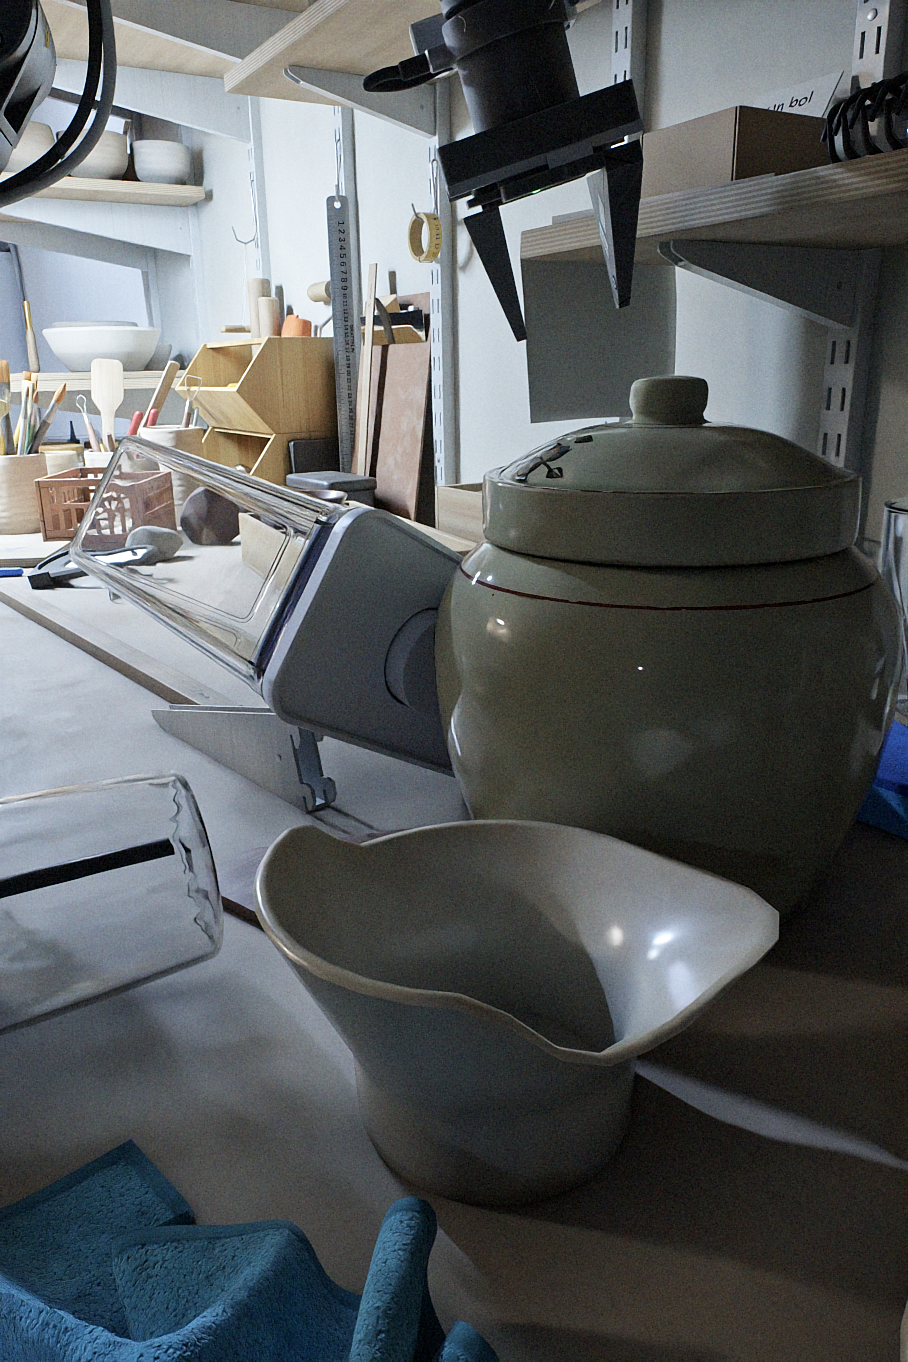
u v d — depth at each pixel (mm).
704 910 287
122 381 1565
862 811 461
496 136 482
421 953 313
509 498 356
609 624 324
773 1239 244
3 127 440
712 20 763
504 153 485
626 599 325
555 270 725
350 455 1391
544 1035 311
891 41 632
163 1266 223
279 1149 276
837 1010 330
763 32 726
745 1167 267
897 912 388
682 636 317
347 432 1382
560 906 315
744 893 286
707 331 820
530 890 321
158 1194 258
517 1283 234
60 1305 222
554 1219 251
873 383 697
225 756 543
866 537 723
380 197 1245
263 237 1564
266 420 1344
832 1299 229
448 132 1089
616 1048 222
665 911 293
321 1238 247
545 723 337
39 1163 273
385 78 499
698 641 317
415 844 326
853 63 653
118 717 626
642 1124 282
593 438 361
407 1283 200
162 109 1450
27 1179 267
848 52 671
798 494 324
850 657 329
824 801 343
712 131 625
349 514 415
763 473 332
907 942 368
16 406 3637
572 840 324
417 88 1065
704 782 326
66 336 1741
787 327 752
